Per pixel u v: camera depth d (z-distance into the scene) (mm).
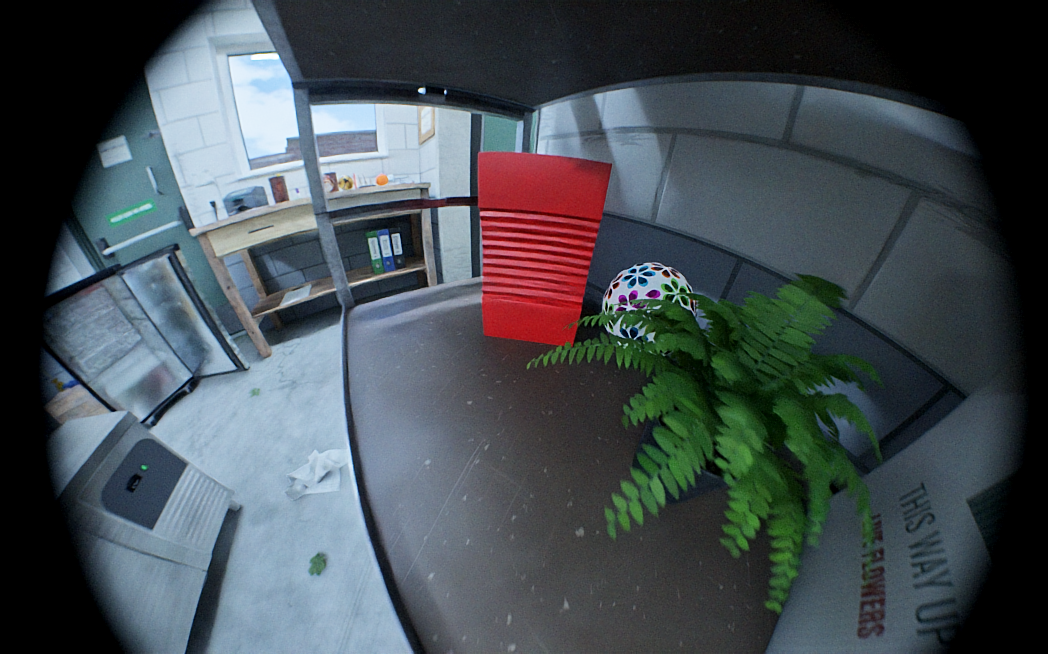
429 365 361
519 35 166
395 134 1185
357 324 439
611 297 328
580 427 299
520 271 366
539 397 332
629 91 312
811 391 282
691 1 74
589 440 284
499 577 165
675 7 86
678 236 399
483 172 256
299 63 128
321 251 1367
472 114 1213
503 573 168
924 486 64
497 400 321
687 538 193
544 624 138
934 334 106
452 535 187
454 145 1101
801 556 154
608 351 169
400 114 1106
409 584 148
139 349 522
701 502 224
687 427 115
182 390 755
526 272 365
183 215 599
